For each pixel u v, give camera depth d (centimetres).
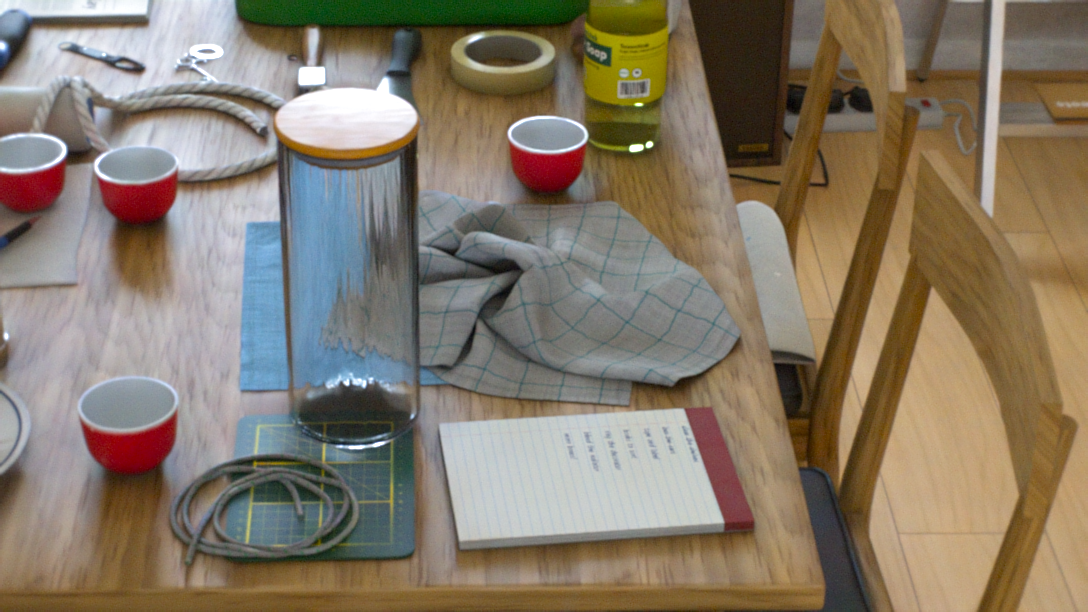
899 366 206.6
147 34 228.6
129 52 224.7
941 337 324.6
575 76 221.8
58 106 201.8
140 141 207.4
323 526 154.0
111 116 211.8
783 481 161.8
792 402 226.7
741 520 156.0
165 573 150.9
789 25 358.3
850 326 222.4
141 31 229.2
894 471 294.7
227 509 157.4
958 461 297.0
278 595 150.1
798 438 230.0
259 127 208.5
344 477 160.6
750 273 188.3
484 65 217.9
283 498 158.2
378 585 150.3
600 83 203.4
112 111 212.8
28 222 190.4
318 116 155.3
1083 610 269.9
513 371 173.1
